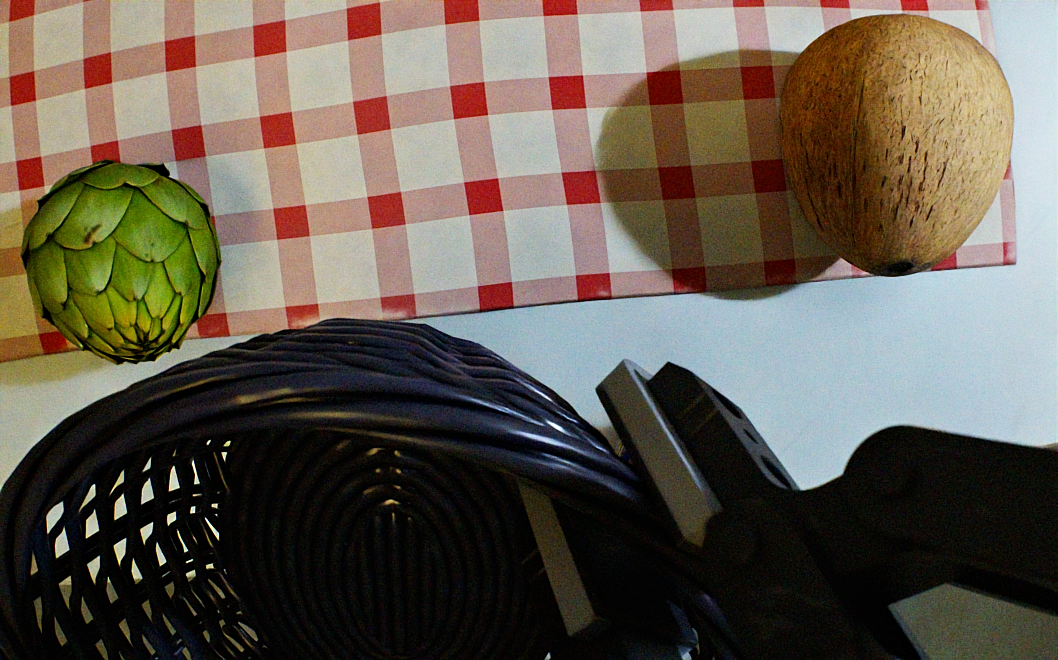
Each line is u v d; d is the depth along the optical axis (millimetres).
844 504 82
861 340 395
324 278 377
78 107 361
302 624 210
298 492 176
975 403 402
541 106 372
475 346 139
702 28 370
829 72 294
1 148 361
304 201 372
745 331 392
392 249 377
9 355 375
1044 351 401
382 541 186
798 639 72
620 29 369
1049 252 394
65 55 357
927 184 284
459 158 373
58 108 360
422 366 98
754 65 373
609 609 96
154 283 294
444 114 370
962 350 398
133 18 356
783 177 380
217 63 362
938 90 271
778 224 383
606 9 367
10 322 372
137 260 289
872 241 310
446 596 201
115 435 88
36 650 138
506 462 91
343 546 188
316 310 379
